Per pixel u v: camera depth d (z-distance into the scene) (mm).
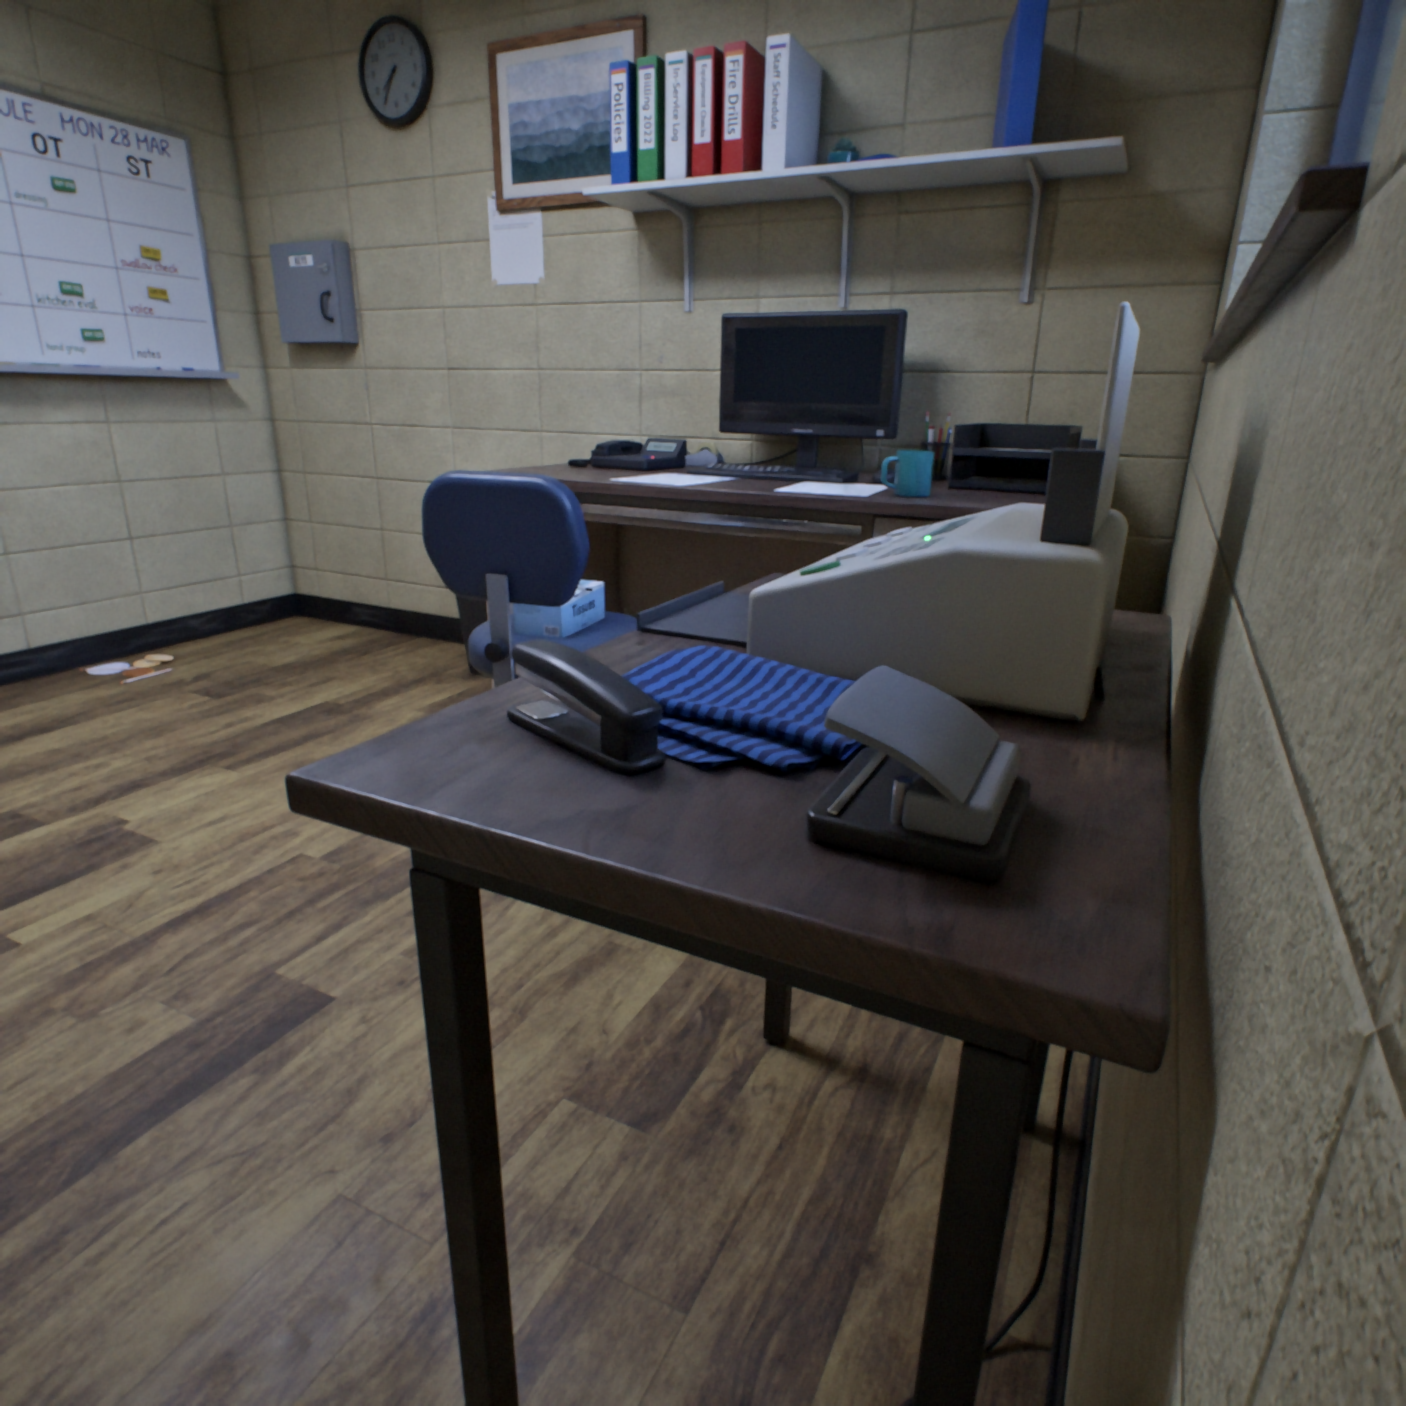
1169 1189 415
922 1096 1274
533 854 470
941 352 2439
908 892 430
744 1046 1365
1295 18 1488
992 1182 457
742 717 598
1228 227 2081
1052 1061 1347
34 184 2776
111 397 3092
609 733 563
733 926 424
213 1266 1005
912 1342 940
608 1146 1177
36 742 2469
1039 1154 1179
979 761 479
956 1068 1329
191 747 2457
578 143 2713
